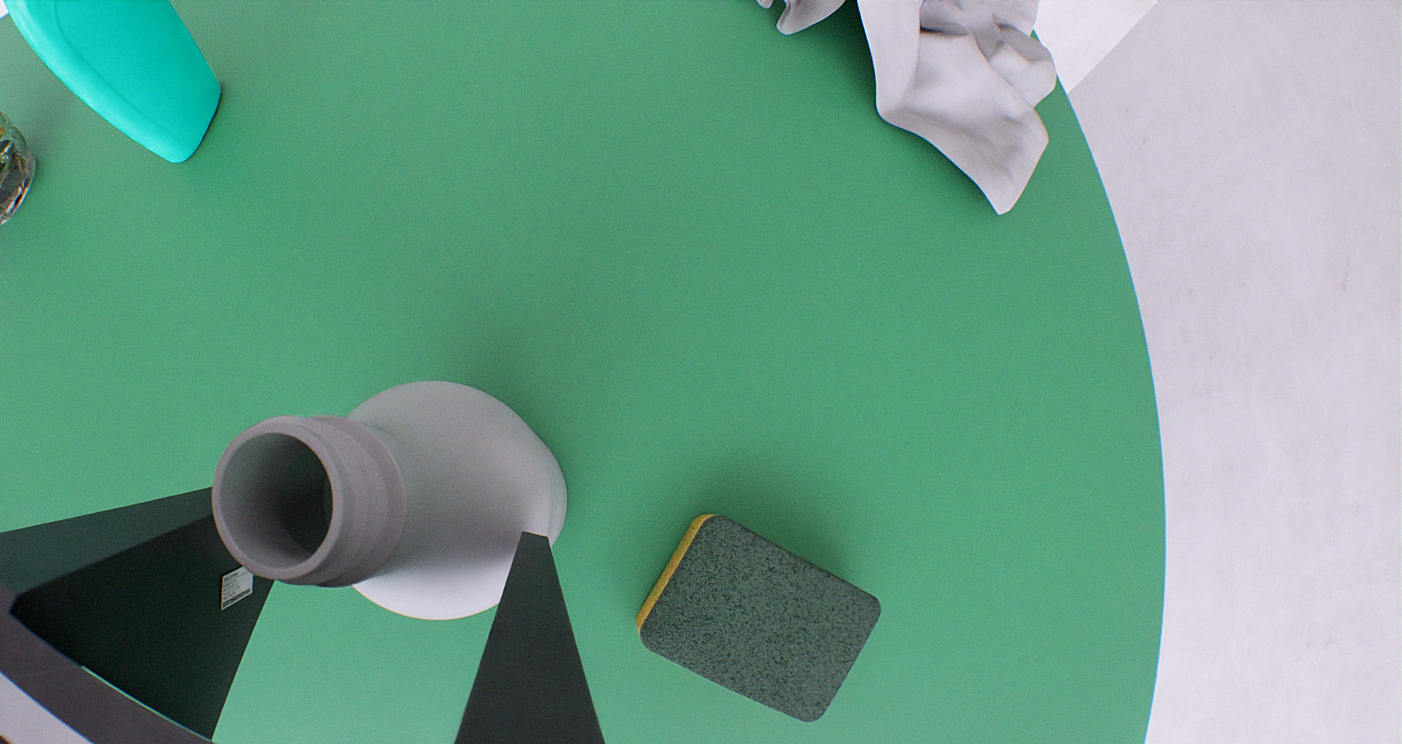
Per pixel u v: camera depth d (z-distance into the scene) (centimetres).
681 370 27.7
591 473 26.5
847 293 28.8
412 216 29.5
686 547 23.6
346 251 29.0
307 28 33.2
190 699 8.2
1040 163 31.5
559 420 27.1
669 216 29.6
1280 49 27.3
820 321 28.4
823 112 31.6
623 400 27.3
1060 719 22.7
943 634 24.5
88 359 27.4
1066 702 22.9
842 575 25.3
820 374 27.7
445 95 31.5
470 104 31.3
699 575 22.4
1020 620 24.4
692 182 30.2
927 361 28.0
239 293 28.4
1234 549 43.7
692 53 32.5
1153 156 61.0
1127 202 69.4
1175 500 58.6
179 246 29.2
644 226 29.5
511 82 31.7
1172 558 57.1
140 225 29.6
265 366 27.5
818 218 29.8
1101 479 26.3
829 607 22.0
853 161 30.8
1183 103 51.2
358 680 23.8
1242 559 41.6
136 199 30.0
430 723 23.4
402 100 31.4
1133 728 21.8
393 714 23.4
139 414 26.7
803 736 23.3
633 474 26.5
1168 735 45.5
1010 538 25.6
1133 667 23.1
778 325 28.3
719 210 29.8
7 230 29.8
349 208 29.6
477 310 28.3
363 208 29.6
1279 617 30.9
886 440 26.9
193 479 25.9
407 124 31.0
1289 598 29.9
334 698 23.5
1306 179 29.4
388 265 28.8
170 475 25.9
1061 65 72.8
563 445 26.8
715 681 21.3
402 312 28.2
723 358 27.9
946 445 26.9
